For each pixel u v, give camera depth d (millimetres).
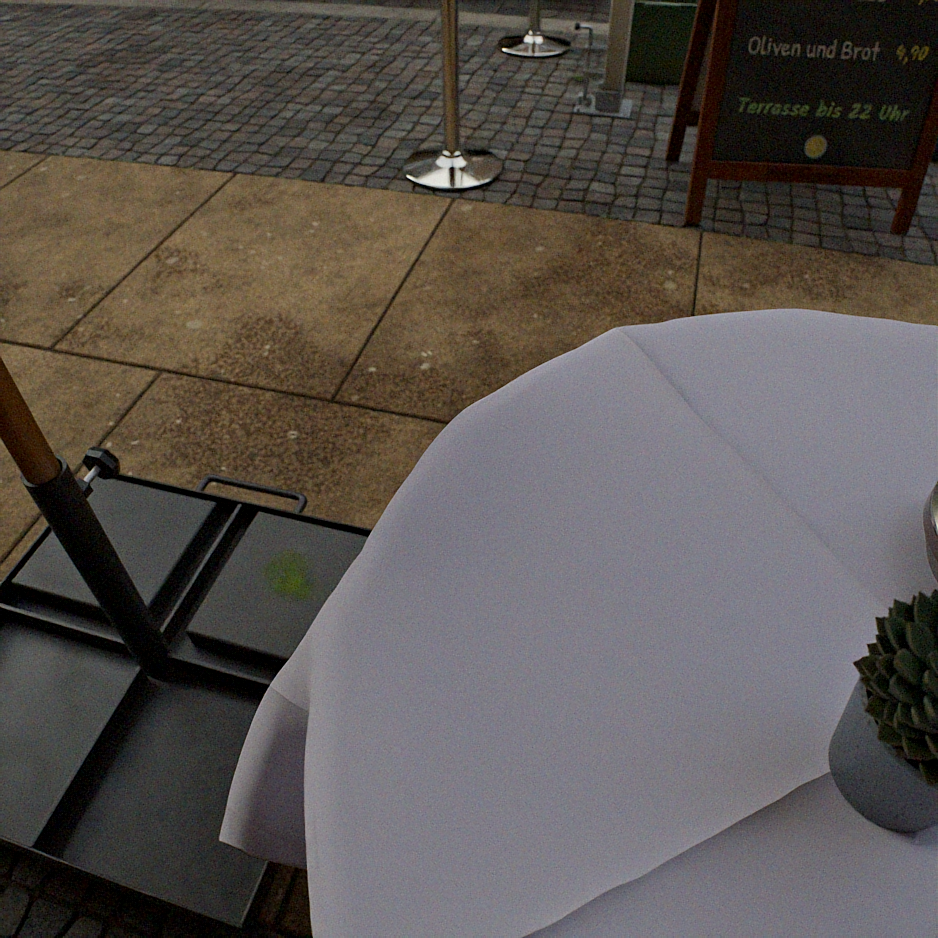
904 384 498
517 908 286
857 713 286
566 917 284
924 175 1983
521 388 493
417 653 361
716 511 425
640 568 398
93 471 843
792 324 539
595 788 318
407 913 282
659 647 365
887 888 288
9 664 1047
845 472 445
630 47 2810
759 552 404
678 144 2349
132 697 1000
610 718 340
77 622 1096
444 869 294
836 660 359
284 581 1098
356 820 306
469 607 381
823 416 479
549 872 295
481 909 285
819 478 441
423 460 449
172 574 1116
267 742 471
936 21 1776
